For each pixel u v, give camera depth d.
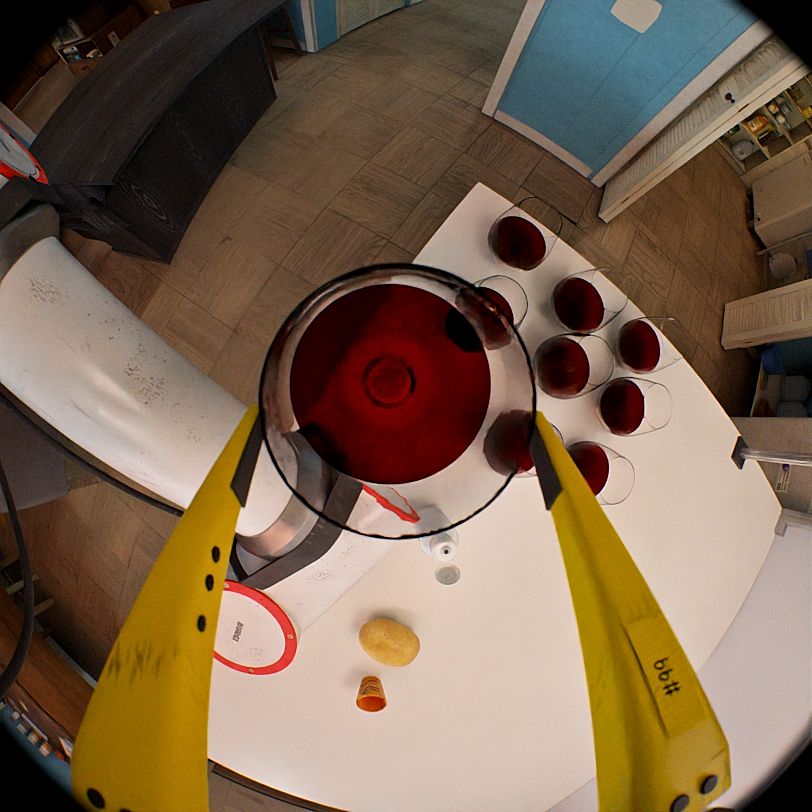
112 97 0.453
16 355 0.092
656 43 0.487
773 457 0.465
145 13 0.713
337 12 1.036
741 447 0.573
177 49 0.475
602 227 1.392
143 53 0.456
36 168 0.087
